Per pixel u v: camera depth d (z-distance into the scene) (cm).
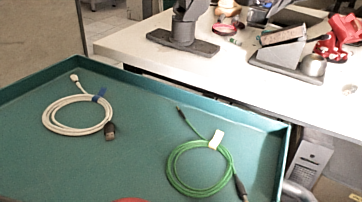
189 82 54.7
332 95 51.8
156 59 57.1
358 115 46.6
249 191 32.2
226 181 32.4
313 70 54.2
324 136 82.8
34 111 40.6
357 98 51.8
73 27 190.8
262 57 59.2
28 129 37.2
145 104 45.2
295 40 57.3
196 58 59.7
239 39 73.4
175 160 34.7
